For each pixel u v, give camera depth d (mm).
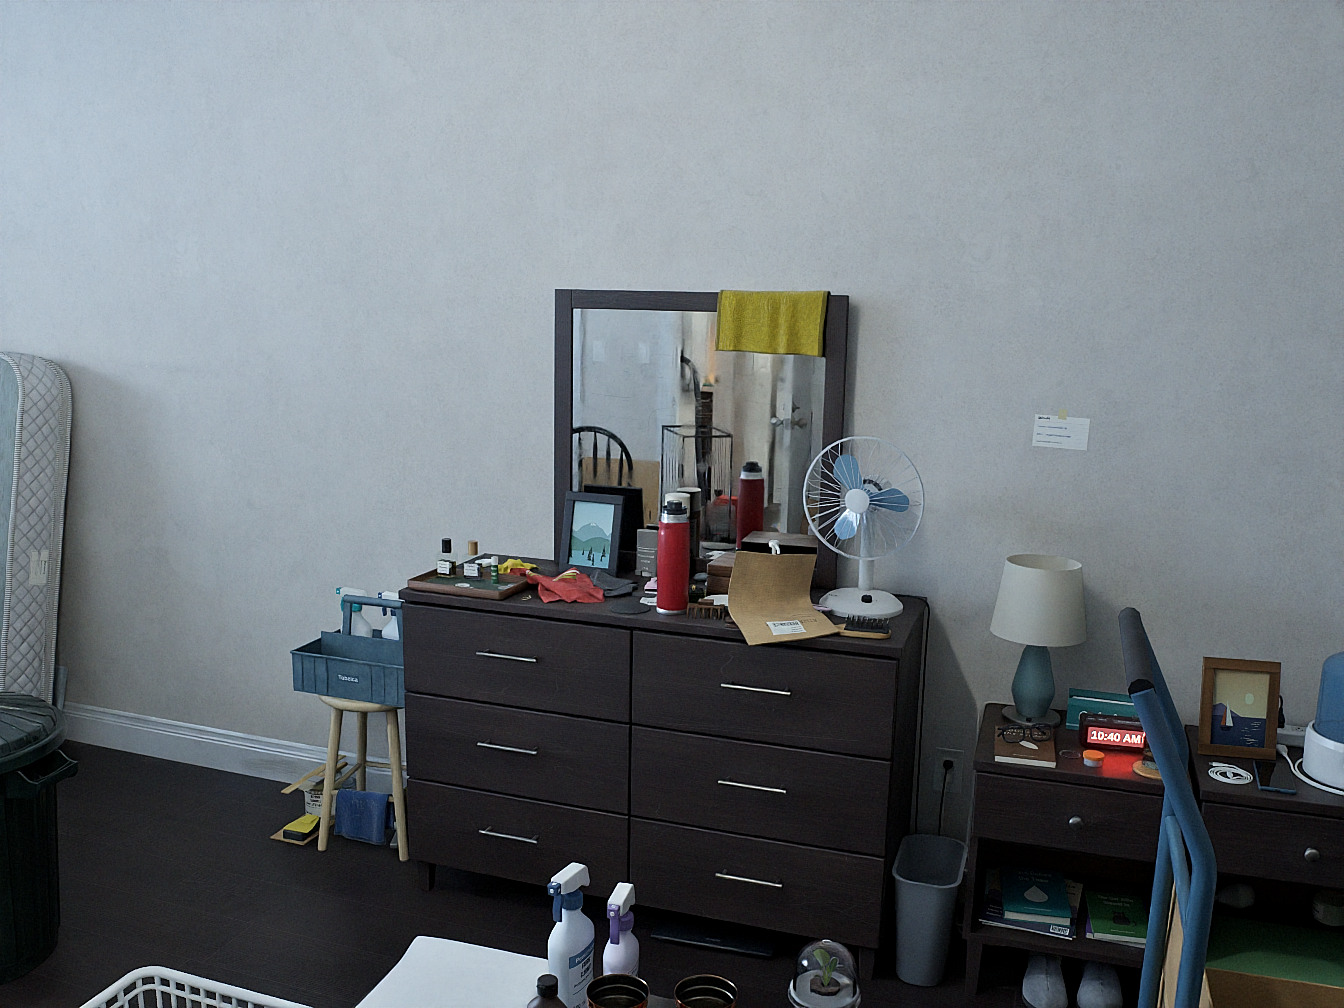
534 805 2890
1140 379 2728
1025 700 2729
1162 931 1541
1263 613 2723
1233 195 2599
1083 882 2856
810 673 2604
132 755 3893
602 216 3086
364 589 3518
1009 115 2724
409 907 2988
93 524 3825
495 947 2815
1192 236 2641
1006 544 2890
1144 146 2642
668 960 2777
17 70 3630
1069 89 2672
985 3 2699
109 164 3570
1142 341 2713
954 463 2899
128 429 3712
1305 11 2489
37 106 3626
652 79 2982
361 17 3215
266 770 3740
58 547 3717
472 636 2867
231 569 3669
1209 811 2393
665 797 2770
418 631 2915
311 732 3672
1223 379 2669
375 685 3134
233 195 3442
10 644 3560
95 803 3521
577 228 3114
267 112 3359
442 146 3200
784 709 2637
